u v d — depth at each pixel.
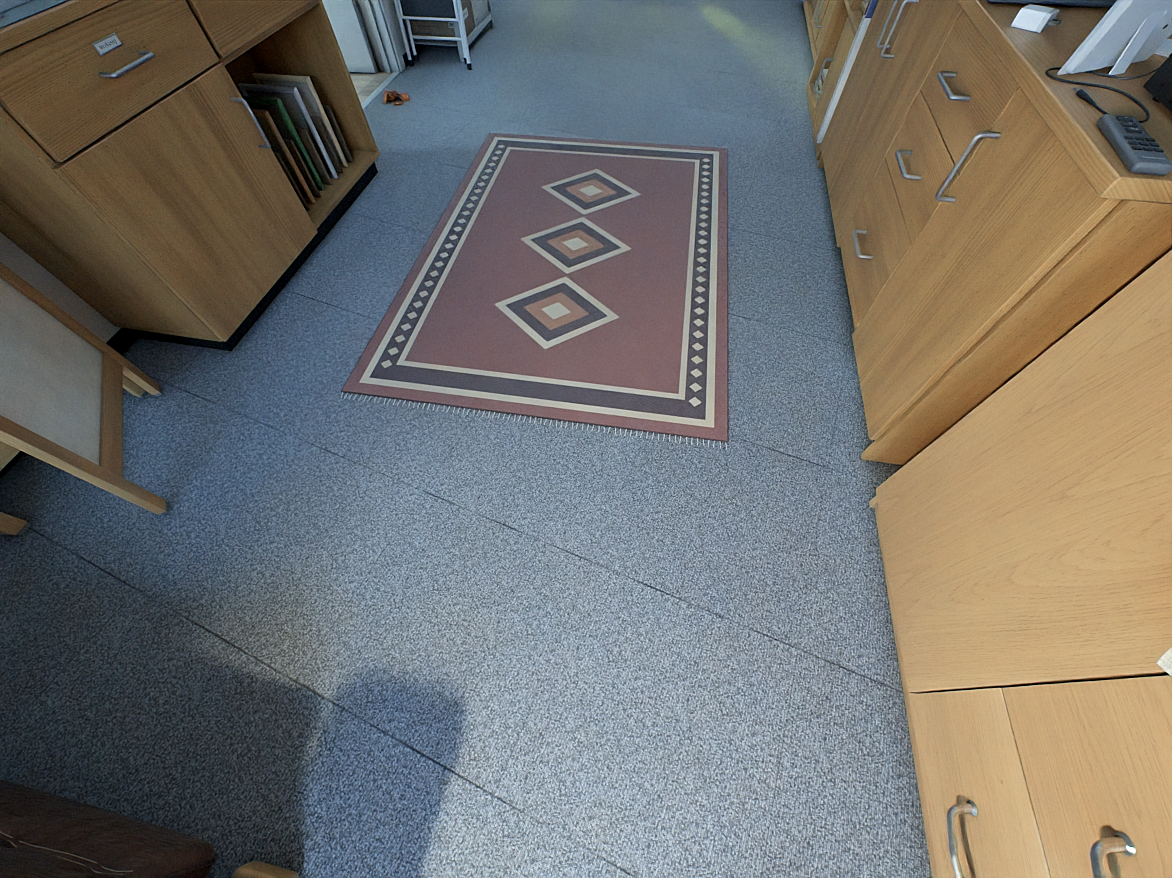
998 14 0.936
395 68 2.689
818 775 0.876
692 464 1.247
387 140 2.260
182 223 1.246
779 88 2.500
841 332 1.504
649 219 1.853
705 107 2.393
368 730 0.928
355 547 1.136
